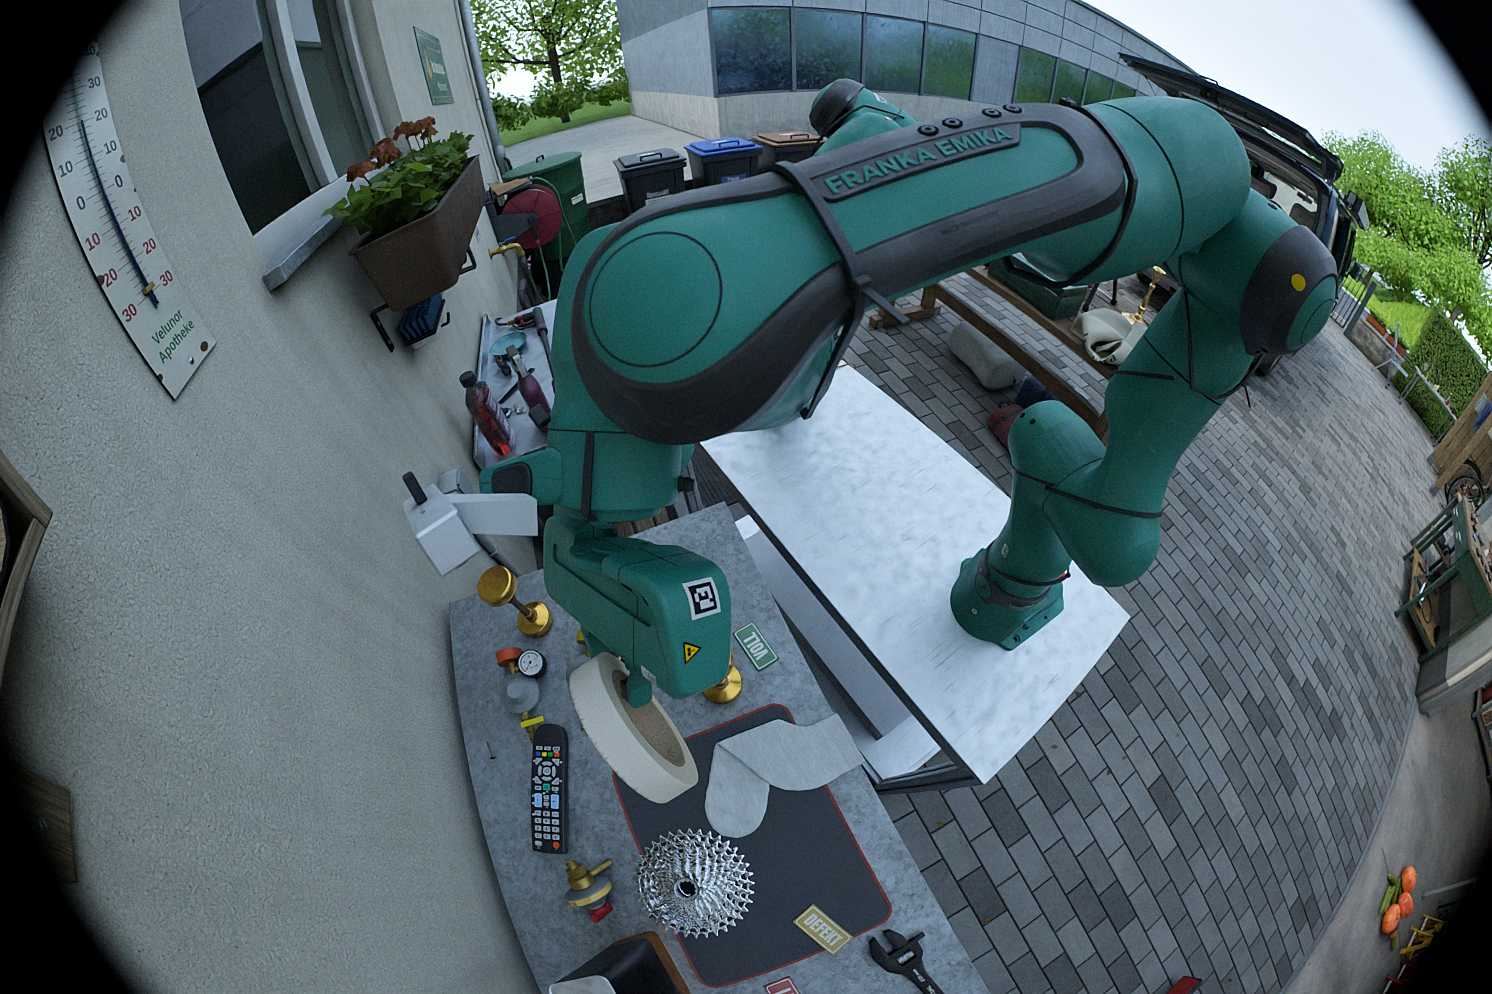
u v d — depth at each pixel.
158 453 0.178
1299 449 2.122
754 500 0.903
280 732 0.246
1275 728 1.107
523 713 0.563
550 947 0.371
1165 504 1.902
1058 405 0.501
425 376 0.913
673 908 0.408
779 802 0.506
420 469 0.780
